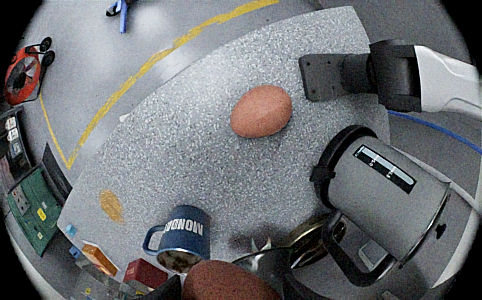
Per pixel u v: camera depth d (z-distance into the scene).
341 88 0.204
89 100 0.837
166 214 0.246
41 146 0.755
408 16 0.219
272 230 0.295
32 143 0.665
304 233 0.280
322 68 0.190
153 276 0.271
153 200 0.233
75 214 0.218
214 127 0.209
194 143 0.212
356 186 0.177
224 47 0.174
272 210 0.275
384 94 0.115
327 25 0.174
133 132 0.191
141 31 0.760
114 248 0.268
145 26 0.752
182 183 0.230
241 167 0.235
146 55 0.842
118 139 0.190
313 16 0.167
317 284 0.312
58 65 0.574
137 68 0.861
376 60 0.106
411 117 0.453
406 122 0.531
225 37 0.896
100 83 0.820
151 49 0.834
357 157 0.190
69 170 0.971
